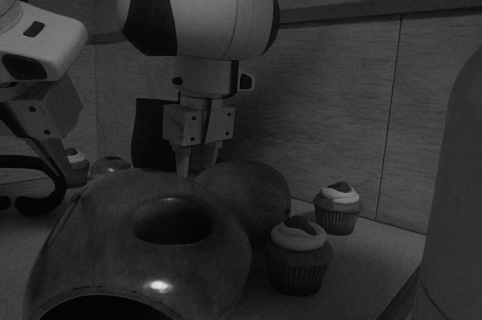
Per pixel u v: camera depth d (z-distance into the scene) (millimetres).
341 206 505
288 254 348
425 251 129
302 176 701
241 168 431
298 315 330
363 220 591
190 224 324
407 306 372
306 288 358
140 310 315
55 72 277
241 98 781
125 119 1107
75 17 1117
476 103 99
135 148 713
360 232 538
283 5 681
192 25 352
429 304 118
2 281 359
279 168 736
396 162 577
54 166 419
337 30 615
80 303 317
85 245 263
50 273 253
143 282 227
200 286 236
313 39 648
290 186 723
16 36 274
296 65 679
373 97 589
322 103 653
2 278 364
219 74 476
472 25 484
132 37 357
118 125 1140
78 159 678
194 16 348
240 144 800
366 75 592
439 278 113
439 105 524
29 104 317
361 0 581
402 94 557
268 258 369
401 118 563
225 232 285
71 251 264
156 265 235
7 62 270
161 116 695
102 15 1126
